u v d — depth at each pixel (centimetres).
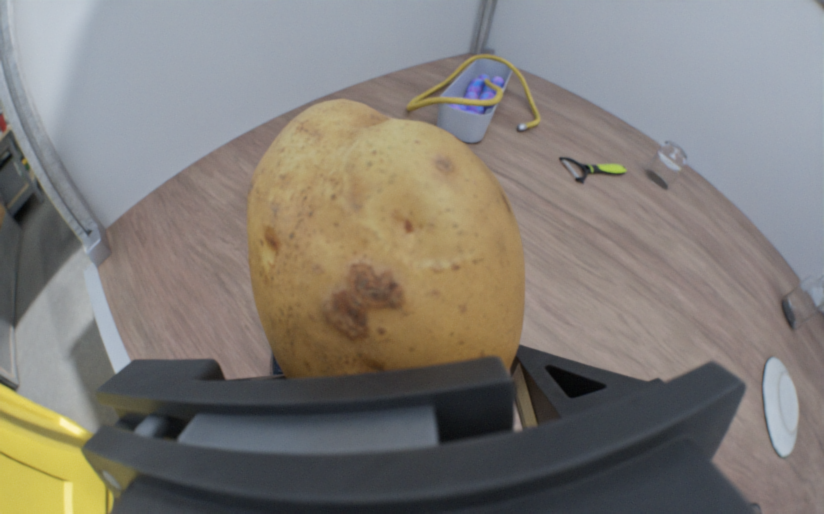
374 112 7.6
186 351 26.5
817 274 47.8
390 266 5.7
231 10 30.8
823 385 30.3
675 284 41.2
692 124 65.1
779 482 18.9
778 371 31.2
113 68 21.1
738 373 32.2
